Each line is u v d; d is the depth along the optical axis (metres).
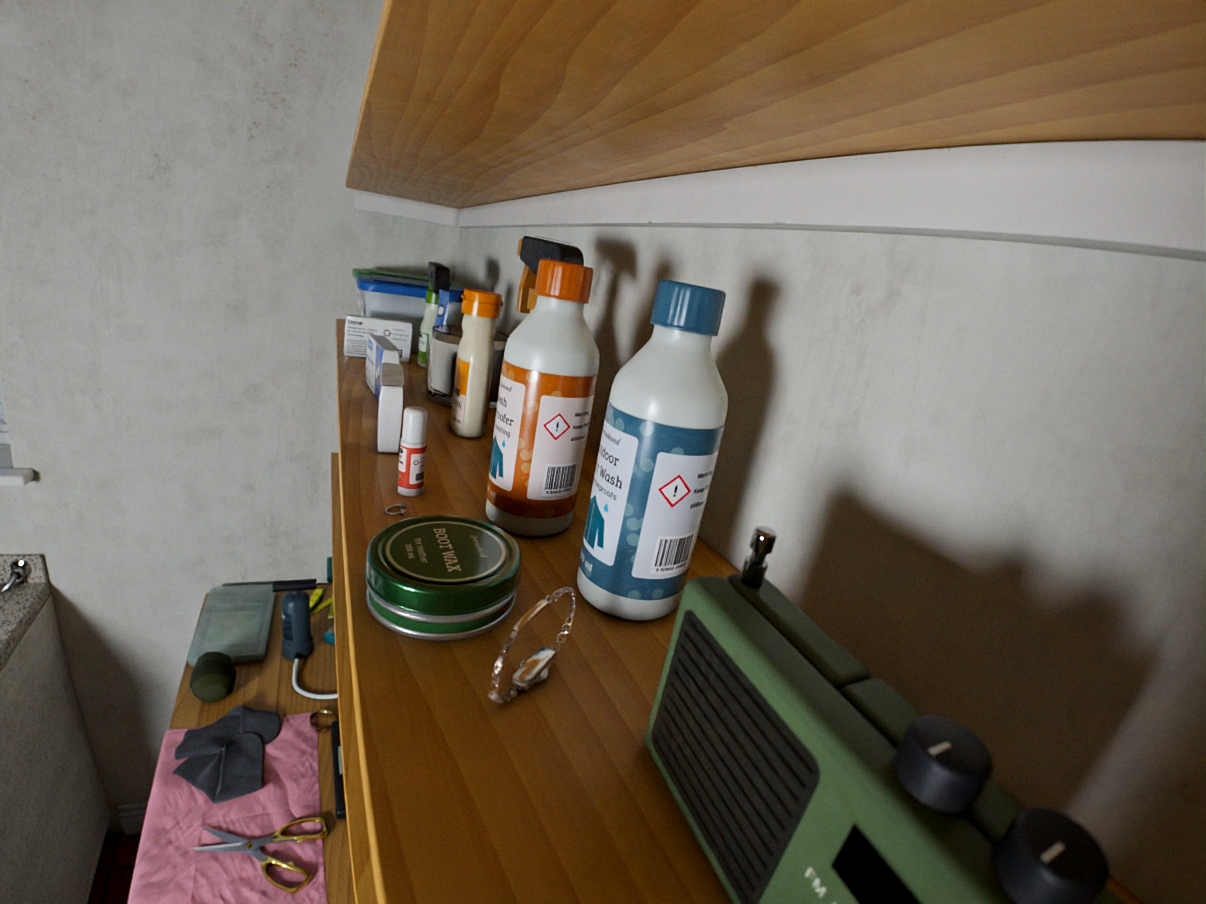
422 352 0.820
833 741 0.130
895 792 0.114
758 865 0.147
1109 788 0.181
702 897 0.160
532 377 0.342
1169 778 0.163
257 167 1.016
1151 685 0.173
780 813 0.142
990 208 0.219
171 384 1.068
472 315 0.529
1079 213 0.188
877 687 0.151
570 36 0.206
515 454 0.357
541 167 0.513
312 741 0.903
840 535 0.311
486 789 0.186
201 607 1.238
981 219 0.223
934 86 0.180
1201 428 0.165
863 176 0.278
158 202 0.954
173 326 1.036
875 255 0.293
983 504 0.239
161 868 0.631
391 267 1.203
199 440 1.128
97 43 0.818
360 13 1.003
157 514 1.130
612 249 0.571
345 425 0.522
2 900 0.735
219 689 0.906
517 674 0.238
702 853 0.175
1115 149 0.174
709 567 0.382
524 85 0.277
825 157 0.301
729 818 0.162
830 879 0.123
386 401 0.457
